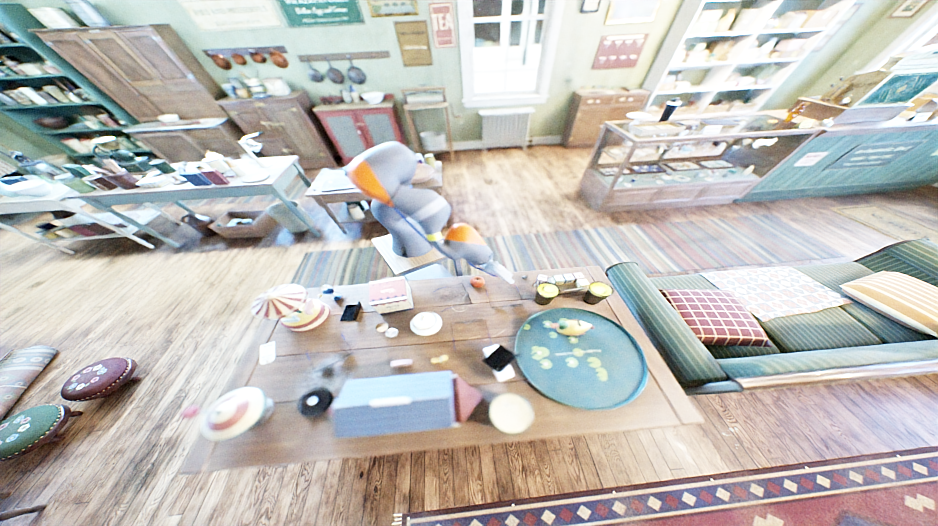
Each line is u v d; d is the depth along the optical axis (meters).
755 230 2.404
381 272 2.175
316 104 3.369
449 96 3.418
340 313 1.072
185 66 2.701
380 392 0.691
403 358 0.921
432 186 2.108
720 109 3.694
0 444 1.223
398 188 0.751
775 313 1.301
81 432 1.386
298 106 2.990
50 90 2.797
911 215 2.493
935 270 1.315
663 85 3.267
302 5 2.566
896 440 1.240
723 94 3.698
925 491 1.107
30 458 1.308
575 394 0.812
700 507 1.095
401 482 1.191
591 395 0.808
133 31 2.429
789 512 1.076
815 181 2.523
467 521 1.089
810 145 2.132
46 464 1.288
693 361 0.962
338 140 3.444
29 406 1.492
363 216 2.471
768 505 1.093
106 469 1.265
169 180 1.997
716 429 1.297
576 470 1.200
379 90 3.287
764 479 1.152
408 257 1.392
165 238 2.430
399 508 1.128
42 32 2.395
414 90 3.027
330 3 2.570
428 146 3.573
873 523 1.045
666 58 3.079
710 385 0.898
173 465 1.267
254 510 1.140
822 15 2.779
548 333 0.968
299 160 3.592
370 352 0.942
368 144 3.541
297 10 2.594
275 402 0.829
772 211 2.618
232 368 1.615
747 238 2.327
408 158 0.742
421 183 2.149
